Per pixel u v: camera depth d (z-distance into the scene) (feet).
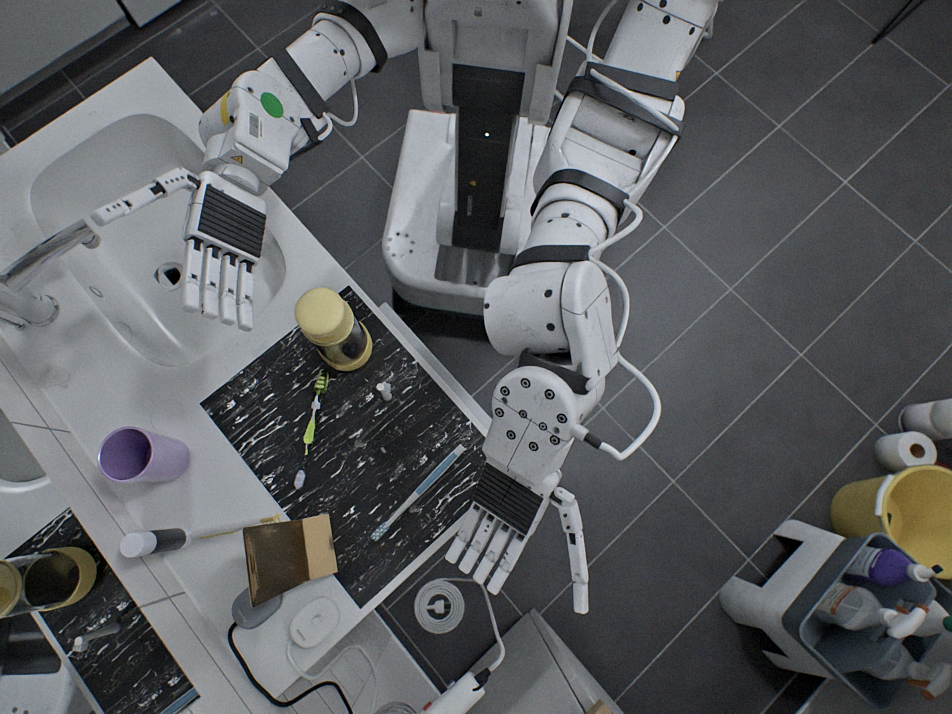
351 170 6.259
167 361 3.019
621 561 5.247
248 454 2.687
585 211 1.764
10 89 6.372
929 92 6.543
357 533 2.599
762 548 5.281
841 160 6.315
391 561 2.569
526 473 1.666
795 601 4.391
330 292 2.228
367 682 3.551
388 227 4.728
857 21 6.791
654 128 1.920
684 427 5.561
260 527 2.060
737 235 6.080
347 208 6.143
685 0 1.799
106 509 2.474
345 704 2.936
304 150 2.303
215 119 2.051
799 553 4.798
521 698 3.282
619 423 5.568
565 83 6.554
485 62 2.742
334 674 3.220
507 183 3.644
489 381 5.669
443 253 5.128
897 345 5.780
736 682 4.998
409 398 2.757
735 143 6.364
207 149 2.010
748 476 5.445
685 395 5.641
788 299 5.900
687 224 6.111
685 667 5.027
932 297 5.912
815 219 6.132
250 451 2.690
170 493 2.644
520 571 5.222
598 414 5.590
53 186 3.166
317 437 2.708
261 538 2.047
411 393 2.763
